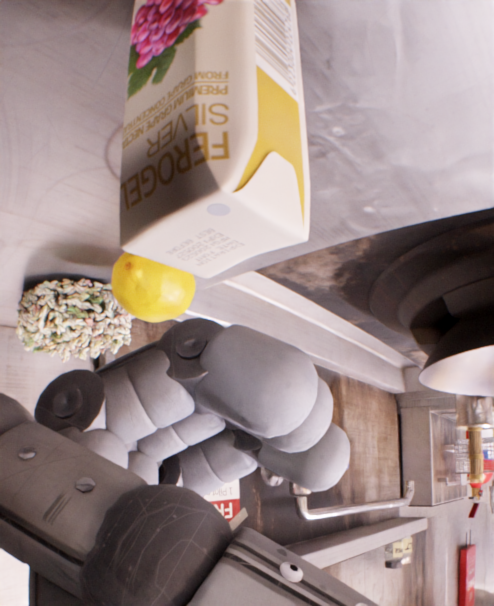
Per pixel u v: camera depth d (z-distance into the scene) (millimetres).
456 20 103
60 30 100
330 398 81
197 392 70
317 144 179
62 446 51
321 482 91
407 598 1373
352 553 826
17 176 176
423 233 348
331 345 838
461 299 400
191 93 78
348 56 124
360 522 1027
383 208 238
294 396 66
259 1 78
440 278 404
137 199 94
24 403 406
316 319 774
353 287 480
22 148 157
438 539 1634
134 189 93
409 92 141
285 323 711
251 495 707
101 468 51
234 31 75
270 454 93
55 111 139
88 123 150
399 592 1311
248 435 94
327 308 550
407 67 128
